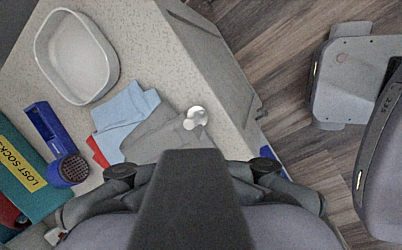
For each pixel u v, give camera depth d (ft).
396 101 0.869
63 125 1.318
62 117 1.293
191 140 1.026
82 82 1.137
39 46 1.045
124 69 1.050
